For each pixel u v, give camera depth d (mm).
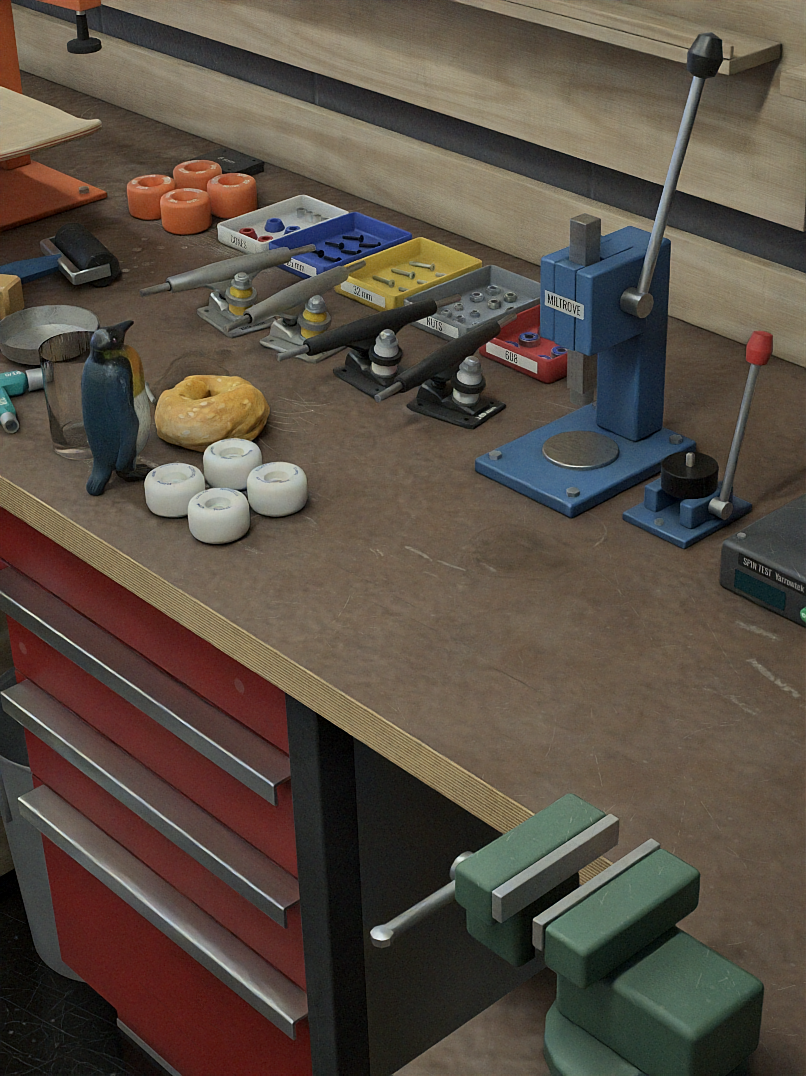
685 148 1602
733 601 1547
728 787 1346
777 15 1761
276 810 1750
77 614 1903
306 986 1747
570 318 1646
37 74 2765
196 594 1577
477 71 2082
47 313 2014
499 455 1727
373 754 1701
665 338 1719
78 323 2009
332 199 2320
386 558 1617
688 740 1393
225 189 2256
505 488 1712
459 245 2188
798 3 1738
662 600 1551
